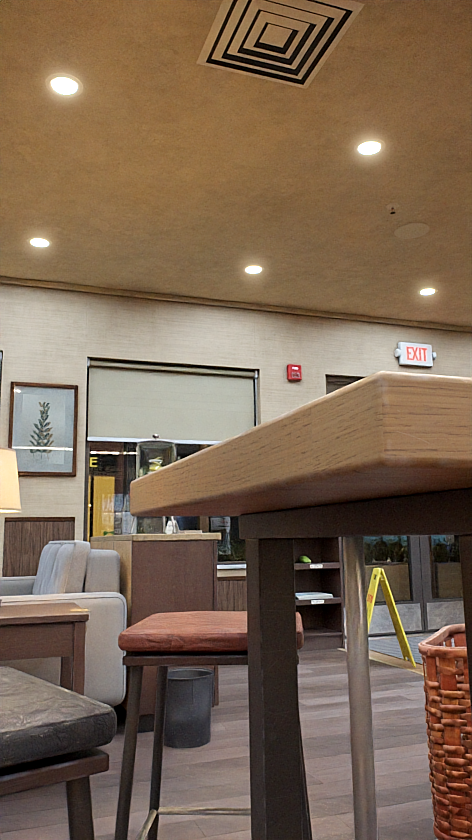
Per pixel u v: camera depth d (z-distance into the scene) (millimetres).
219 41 2662
